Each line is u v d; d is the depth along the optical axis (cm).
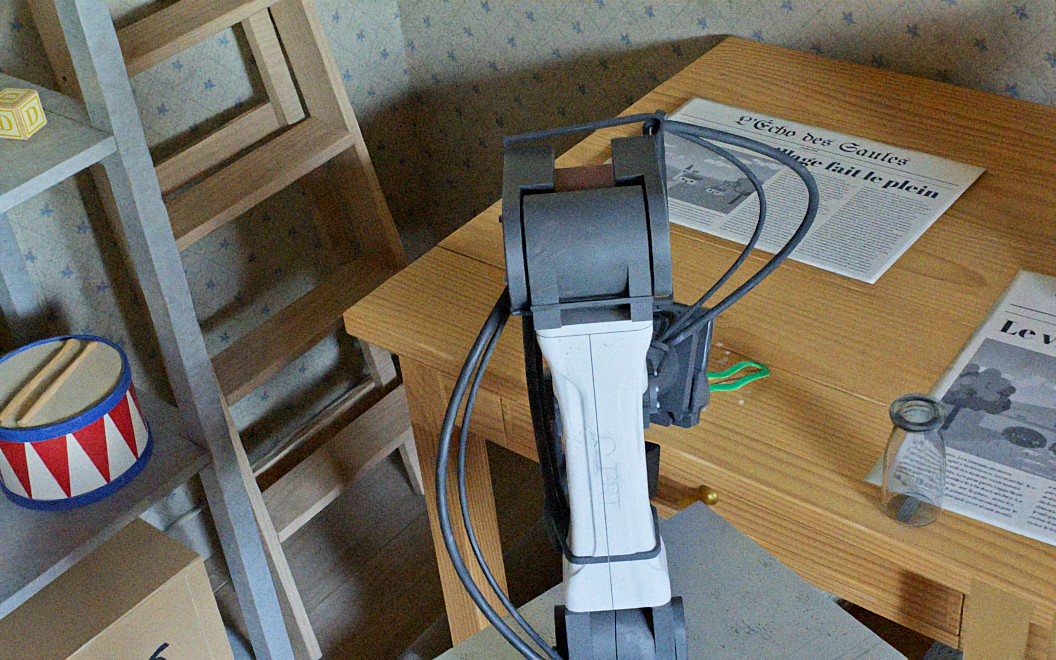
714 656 104.8
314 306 211.7
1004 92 175.2
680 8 199.7
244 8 189.8
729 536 114.5
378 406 227.6
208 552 239.3
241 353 203.9
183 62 205.9
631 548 86.8
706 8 196.9
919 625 125.0
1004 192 155.6
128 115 149.8
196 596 186.1
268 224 229.0
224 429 175.3
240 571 187.6
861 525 117.4
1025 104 170.7
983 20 172.0
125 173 152.1
